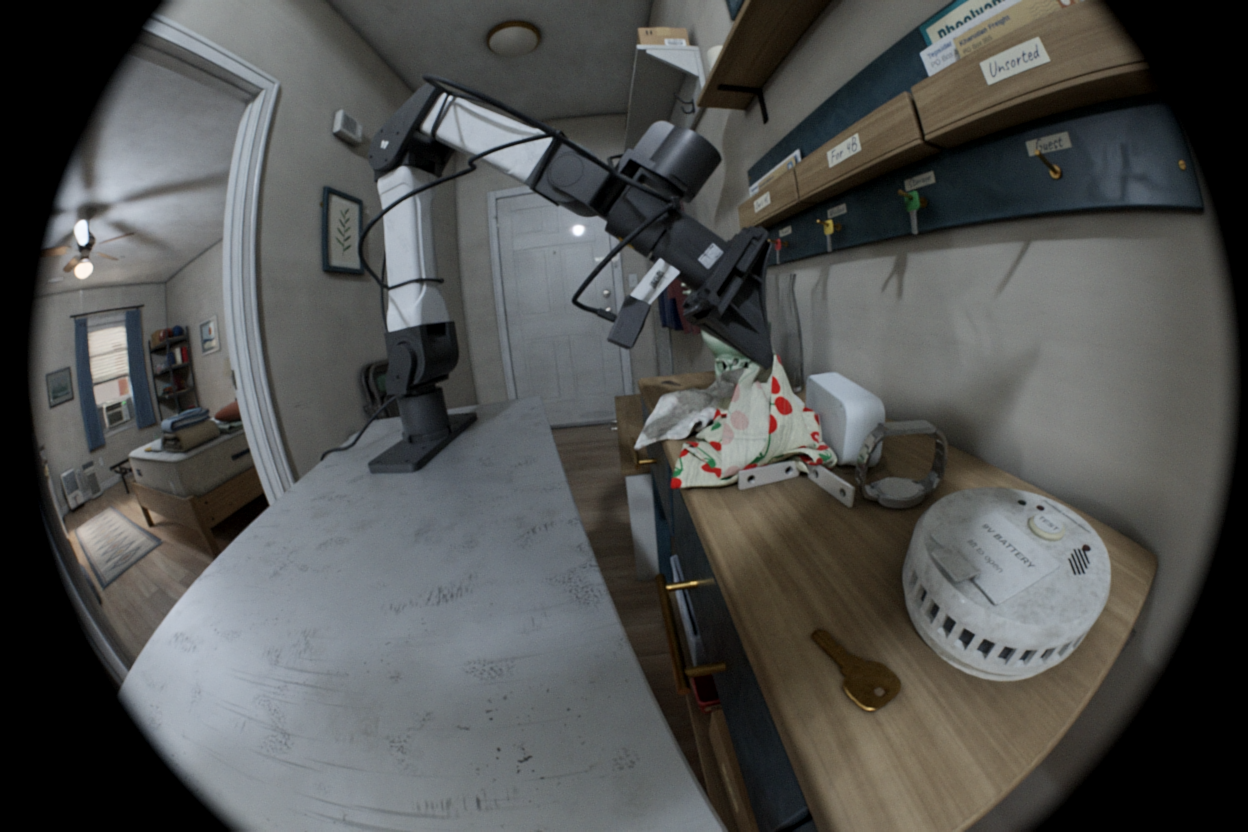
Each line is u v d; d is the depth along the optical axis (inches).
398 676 3.90
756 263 12.63
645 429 19.46
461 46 53.40
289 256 36.13
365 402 56.42
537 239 107.97
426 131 11.82
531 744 3.11
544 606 6.05
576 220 107.80
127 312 53.32
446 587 6.44
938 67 6.95
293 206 35.15
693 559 11.99
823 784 2.38
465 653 4.71
